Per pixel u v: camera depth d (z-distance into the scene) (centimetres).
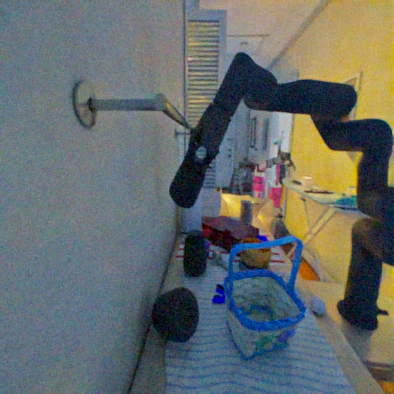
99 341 28.8
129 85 38.4
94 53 26.4
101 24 28.0
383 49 150.9
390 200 54.7
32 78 17.1
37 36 17.5
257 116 520.2
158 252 64.9
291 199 307.8
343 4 196.3
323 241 223.3
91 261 26.4
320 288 85.8
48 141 18.9
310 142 254.3
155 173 59.3
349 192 148.5
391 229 55.2
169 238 85.0
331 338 51.5
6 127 14.9
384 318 71.3
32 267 17.4
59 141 20.3
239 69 52.6
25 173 16.5
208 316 57.5
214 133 56.6
